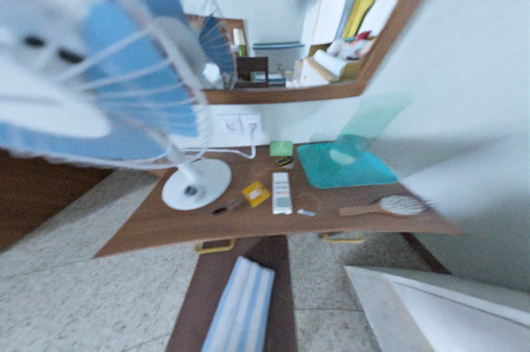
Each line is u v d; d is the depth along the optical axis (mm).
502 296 433
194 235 312
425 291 439
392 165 770
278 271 485
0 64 135
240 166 466
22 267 963
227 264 503
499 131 617
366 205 340
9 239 1040
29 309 846
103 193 1267
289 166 461
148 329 737
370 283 747
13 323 826
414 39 342
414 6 290
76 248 994
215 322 391
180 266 868
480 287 525
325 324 711
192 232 317
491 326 353
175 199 358
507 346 346
